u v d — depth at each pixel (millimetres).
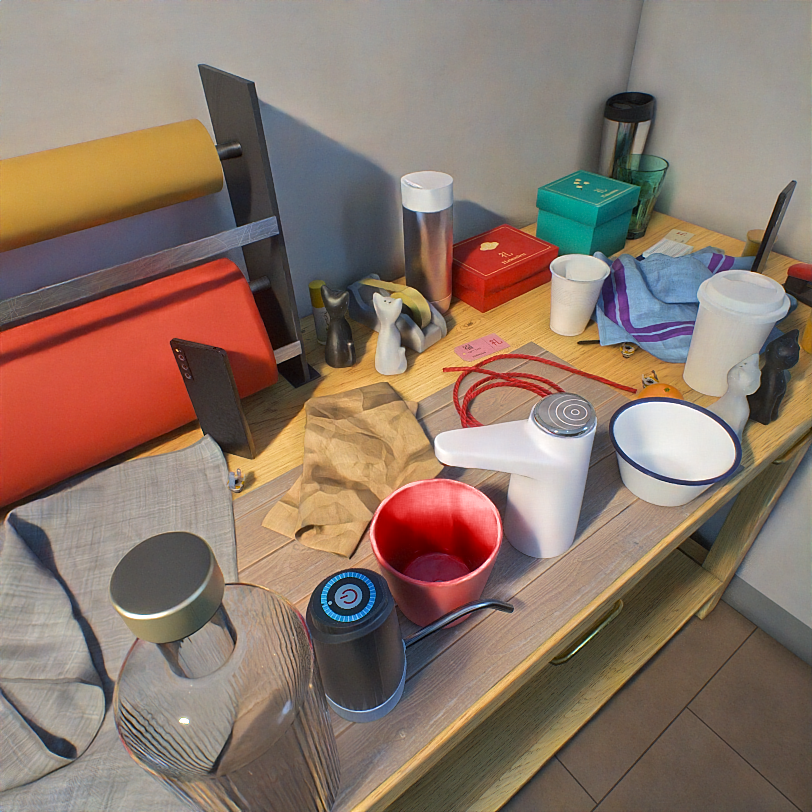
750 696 1299
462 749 1086
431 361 809
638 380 762
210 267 677
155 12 599
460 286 913
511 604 499
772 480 1114
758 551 1324
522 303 914
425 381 776
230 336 671
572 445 472
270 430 715
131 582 245
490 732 1106
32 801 401
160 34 612
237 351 680
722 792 1164
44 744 435
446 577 539
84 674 476
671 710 1283
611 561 555
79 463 626
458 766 1065
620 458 589
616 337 783
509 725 1114
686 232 1078
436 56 824
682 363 785
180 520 611
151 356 629
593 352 811
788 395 729
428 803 1023
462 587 444
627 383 758
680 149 1076
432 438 690
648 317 853
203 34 636
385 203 899
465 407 711
